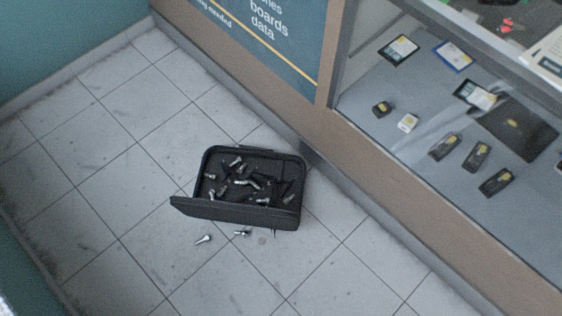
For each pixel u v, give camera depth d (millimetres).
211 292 1491
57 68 1844
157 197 1656
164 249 1560
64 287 1494
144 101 1867
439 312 1467
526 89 772
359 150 1384
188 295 1485
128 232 1589
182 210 1405
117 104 1858
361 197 1579
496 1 833
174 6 1771
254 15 1327
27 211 1624
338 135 1425
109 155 1740
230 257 1549
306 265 1538
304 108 1484
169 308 1464
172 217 1618
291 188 1661
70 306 1431
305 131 1601
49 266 1527
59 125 1806
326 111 1381
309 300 1482
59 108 1845
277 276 1519
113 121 1817
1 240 1356
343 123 1348
